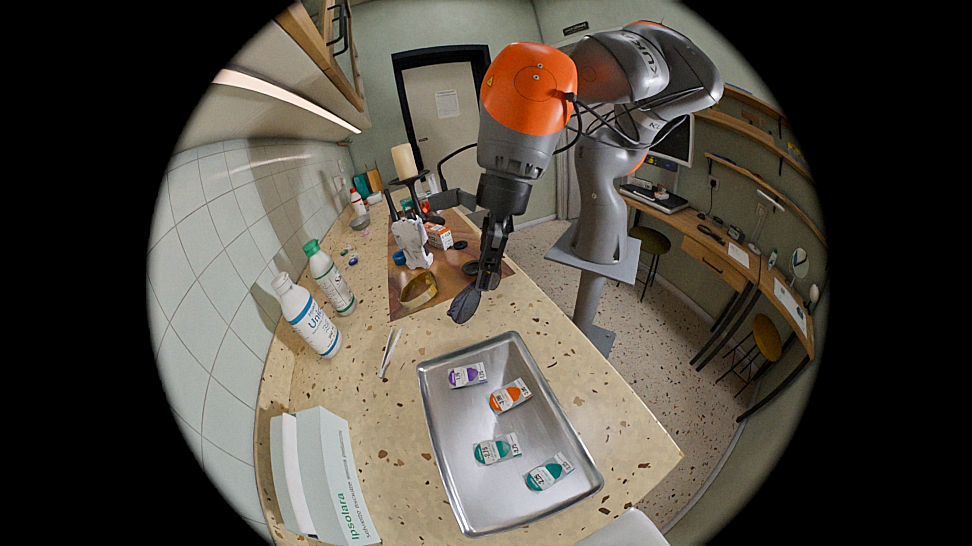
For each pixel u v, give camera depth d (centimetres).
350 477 14.0
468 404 23.1
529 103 17.7
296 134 40.2
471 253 49.7
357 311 39.6
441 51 101.7
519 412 21.5
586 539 8.9
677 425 64.0
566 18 69.4
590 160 49.1
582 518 10.2
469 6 69.1
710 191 74.4
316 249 31.0
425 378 26.4
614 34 10.1
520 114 18.7
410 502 13.5
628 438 16.1
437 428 20.9
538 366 26.2
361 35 61.0
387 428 21.1
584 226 66.2
